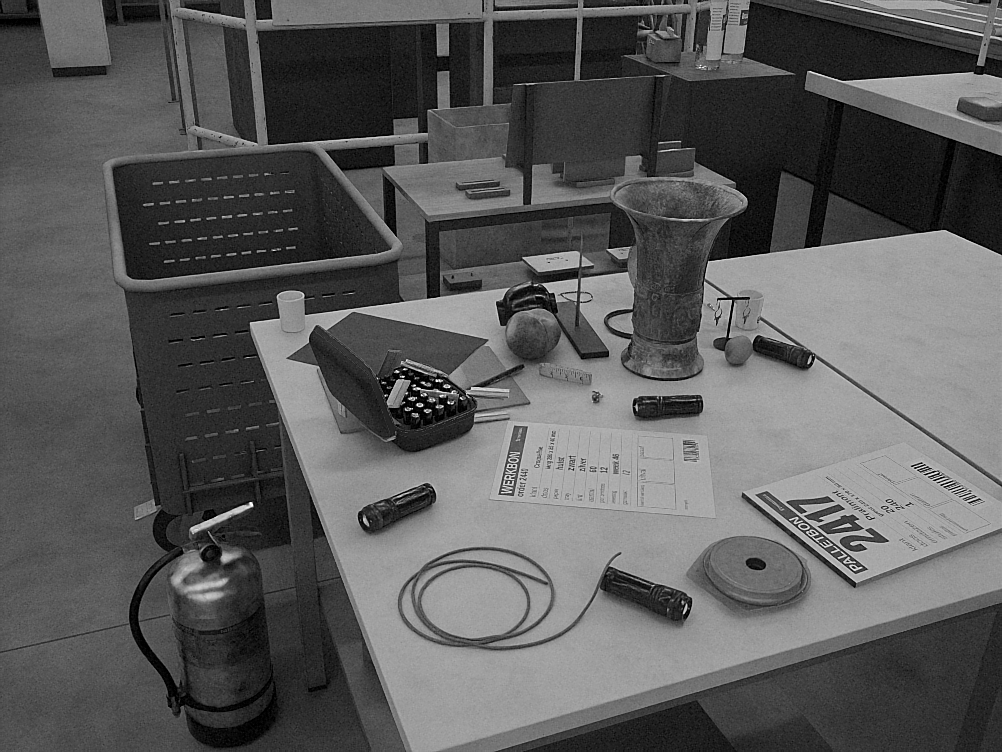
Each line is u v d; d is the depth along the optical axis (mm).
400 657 1075
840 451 1463
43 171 5549
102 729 2069
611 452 1448
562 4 4713
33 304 3957
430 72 5386
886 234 4867
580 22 4021
